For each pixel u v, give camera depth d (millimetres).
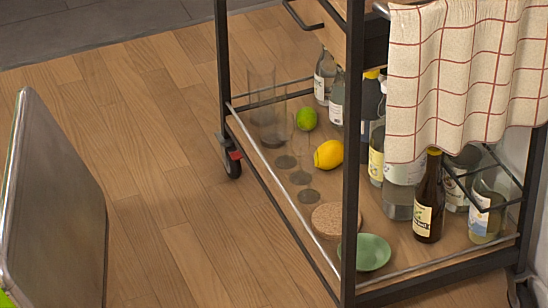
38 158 1844
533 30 1919
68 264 1814
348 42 1892
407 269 2282
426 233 2369
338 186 2529
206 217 2713
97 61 3188
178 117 2996
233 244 2645
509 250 2372
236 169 2766
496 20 1863
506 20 1858
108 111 3020
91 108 3031
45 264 1731
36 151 1846
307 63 3164
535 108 2018
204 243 2649
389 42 1822
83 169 2018
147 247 2641
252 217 2711
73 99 3061
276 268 2586
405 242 2396
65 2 3416
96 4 3404
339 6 1902
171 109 3021
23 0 3430
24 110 1860
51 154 1902
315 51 3205
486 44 1895
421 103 1908
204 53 3207
